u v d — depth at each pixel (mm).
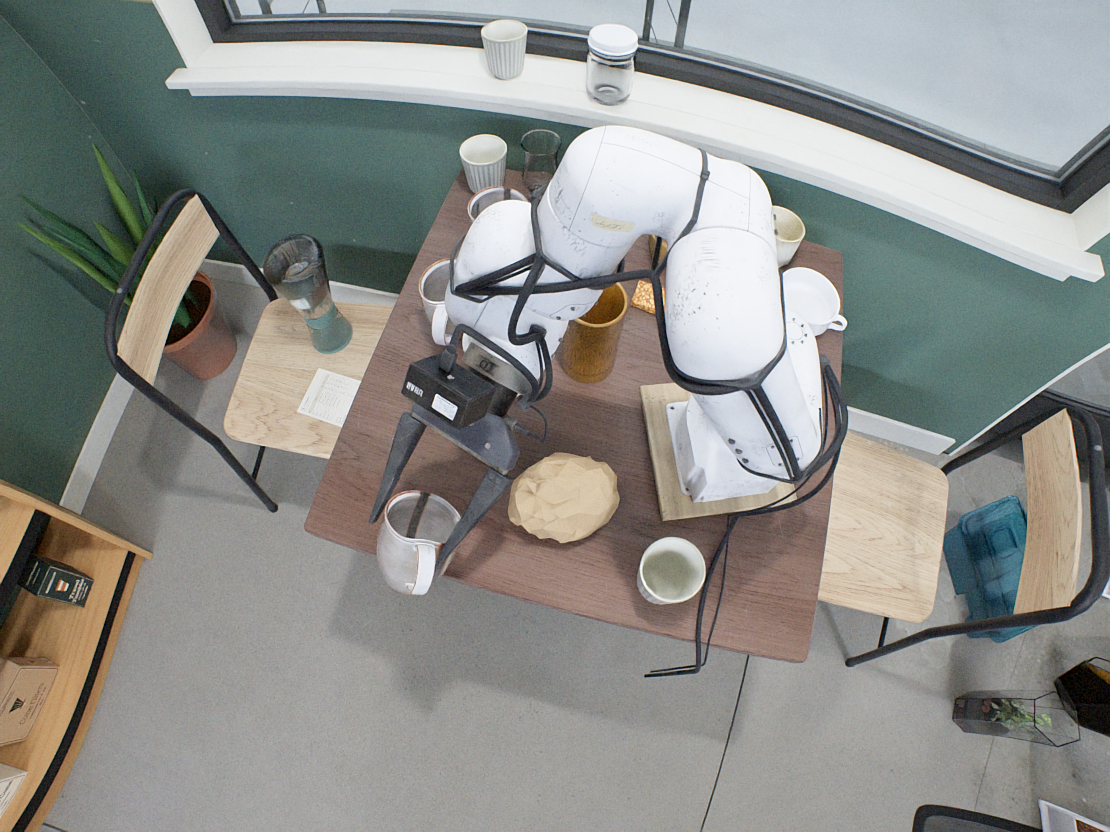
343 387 1186
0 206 1076
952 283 1032
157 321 953
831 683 1374
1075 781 1237
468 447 624
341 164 1245
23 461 1291
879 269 1084
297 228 1511
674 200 401
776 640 729
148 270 904
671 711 1365
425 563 618
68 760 1241
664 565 757
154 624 1424
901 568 1039
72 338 1388
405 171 1227
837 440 534
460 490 810
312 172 1289
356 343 1225
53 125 1137
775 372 395
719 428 477
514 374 599
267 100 1091
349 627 1444
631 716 1363
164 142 1264
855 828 1216
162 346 976
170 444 1630
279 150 1236
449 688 1390
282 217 1479
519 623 1452
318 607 1461
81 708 1228
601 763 1319
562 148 1069
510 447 615
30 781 1143
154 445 1628
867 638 1415
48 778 1156
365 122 1112
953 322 1127
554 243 457
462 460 826
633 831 1248
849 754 1297
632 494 807
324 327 1150
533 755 1328
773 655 722
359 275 1656
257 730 1330
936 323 1153
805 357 549
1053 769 1247
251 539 1526
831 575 1039
